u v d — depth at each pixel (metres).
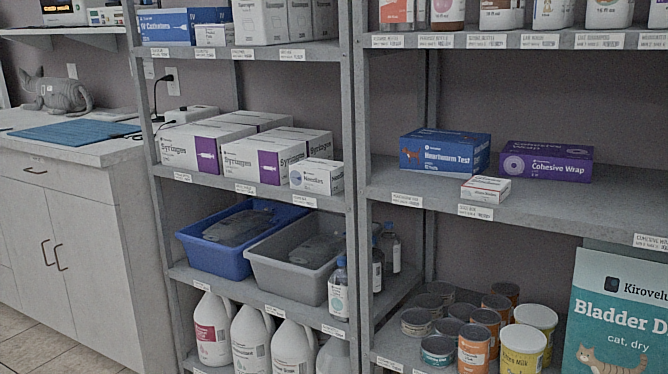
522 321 1.240
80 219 1.780
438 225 1.642
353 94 1.175
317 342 1.640
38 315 2.194
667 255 1.053
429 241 1.633
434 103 1.493
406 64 1.546
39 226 1.959
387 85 1.599
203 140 1.502
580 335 1.062
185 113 1.865
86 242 1.802
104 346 1.949
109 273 1.777
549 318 1.250
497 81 1.416
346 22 1.118
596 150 1.331
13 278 2.226
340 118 1.728
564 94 1.334
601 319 1.029
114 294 1.799
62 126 1.985
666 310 0.969
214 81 1.993
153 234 1.784
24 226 2.027
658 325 0.978
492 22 0.977
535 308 1.293
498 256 1.561
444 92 1.507
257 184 1.416
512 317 1.409
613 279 1.020
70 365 2.081
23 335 2.292
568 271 1.458
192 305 1.985
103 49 2.306
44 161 1.801
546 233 1.462
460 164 1.230
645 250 1.073
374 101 1.640
